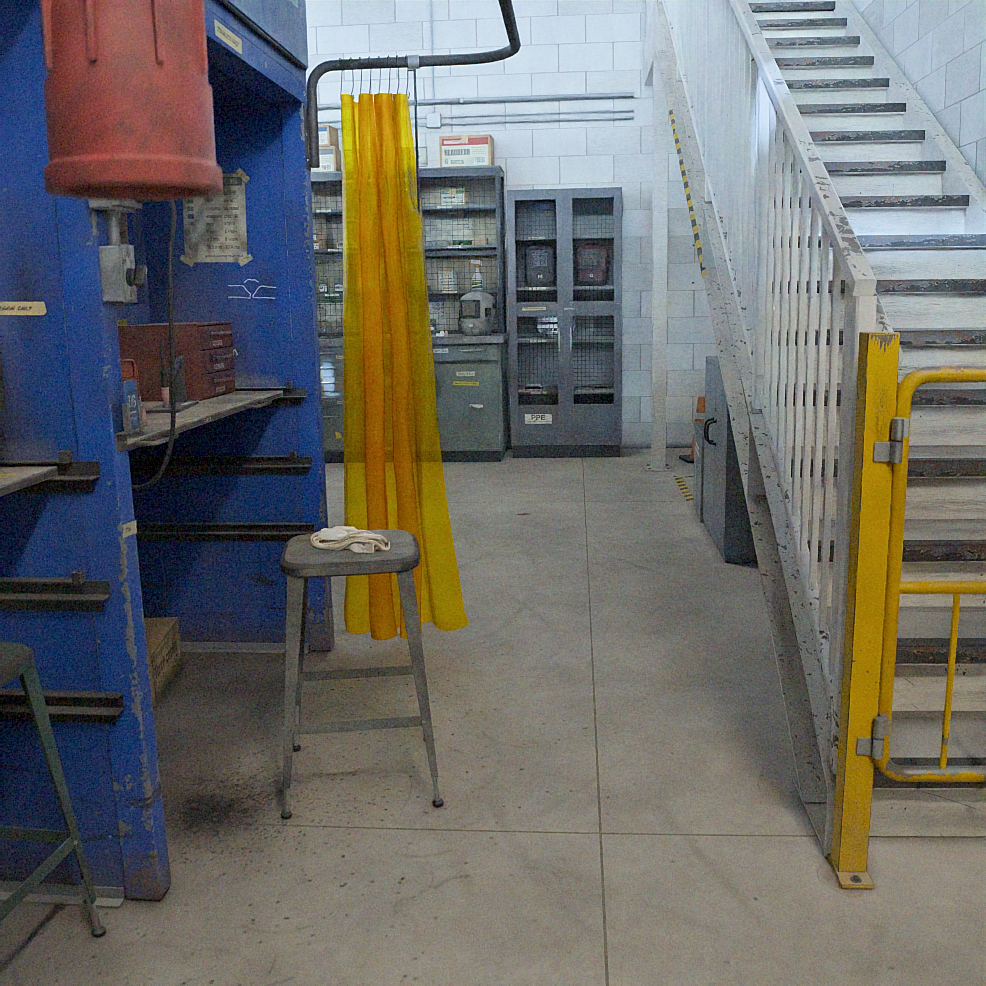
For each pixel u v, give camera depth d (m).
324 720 2.850
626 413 7.716
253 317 3.210
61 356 1.779
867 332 1.832
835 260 2.103
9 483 1.649
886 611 1.926
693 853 2.125
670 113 5.377
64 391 1.791
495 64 7.298
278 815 2.321
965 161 4.240
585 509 5.590
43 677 1.905
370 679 3.155
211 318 3.221
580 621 3.675
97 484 1.816
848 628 1.952
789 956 1.777
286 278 3.177
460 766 2.554
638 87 7.249
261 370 3.241
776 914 1.902
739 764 2.527
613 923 1.891
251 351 3.232
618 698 2.965
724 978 1.724
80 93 0.399
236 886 2.035
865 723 1.953
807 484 2.416
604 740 2.686
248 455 3.300
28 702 1.760
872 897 1.945
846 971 1.730
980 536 2.668
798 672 2.580
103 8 0.394
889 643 1.933
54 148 0.412
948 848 2.107
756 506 3.052
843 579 2.008
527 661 3.284
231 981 1.741
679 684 3.060
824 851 2.096
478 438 7.177
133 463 3.330
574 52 7.237
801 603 2.452
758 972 1.737
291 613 2.254
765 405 2.888
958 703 2.401
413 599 2.287
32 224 1.737
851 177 4.376
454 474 6.780
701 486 5.158
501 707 2.919
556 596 3.988
